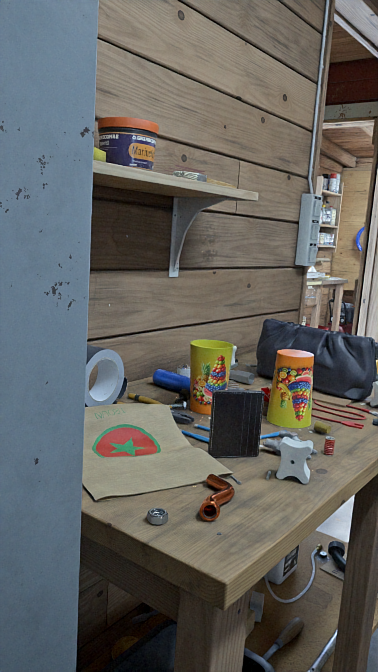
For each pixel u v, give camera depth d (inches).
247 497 27.63
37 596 19.13
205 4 48.09
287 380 38.10
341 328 234.22
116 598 51.52
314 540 67.57
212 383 39.44
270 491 28.46
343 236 250.32
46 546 19.09
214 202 46.80
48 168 16.67
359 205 244.54
